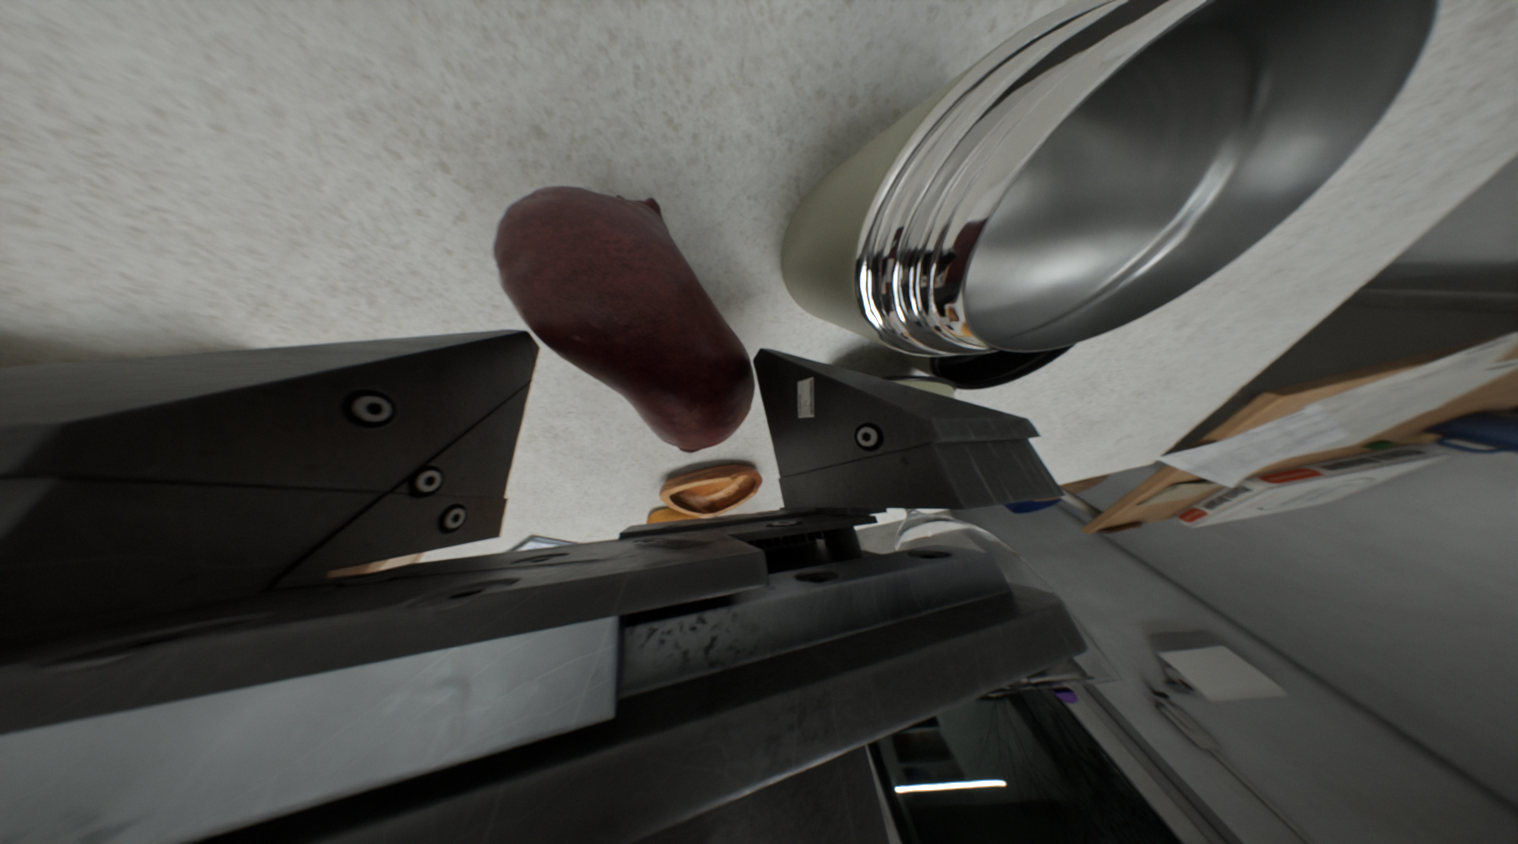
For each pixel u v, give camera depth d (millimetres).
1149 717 1062
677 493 323
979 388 196
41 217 121
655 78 110
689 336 91
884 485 55
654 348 88
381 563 213
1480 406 521
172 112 105
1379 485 719
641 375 94
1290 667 1049
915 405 52
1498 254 503
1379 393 452
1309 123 55
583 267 75
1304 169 58
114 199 119
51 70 96
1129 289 82
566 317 80
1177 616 1238
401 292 156
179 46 95
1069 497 969
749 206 142
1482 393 486
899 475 51
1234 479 637
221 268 140
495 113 112
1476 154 156
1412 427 559
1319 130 55
